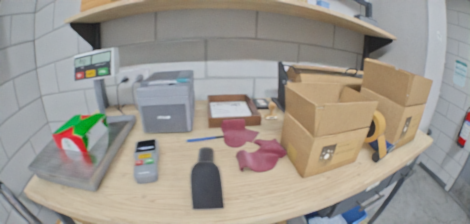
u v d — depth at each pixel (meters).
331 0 0.809
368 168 0.398
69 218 0.296
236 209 0.310
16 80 0.349
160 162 0.423
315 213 0.979
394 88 0.414
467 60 0.568
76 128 0.327
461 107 0.757
